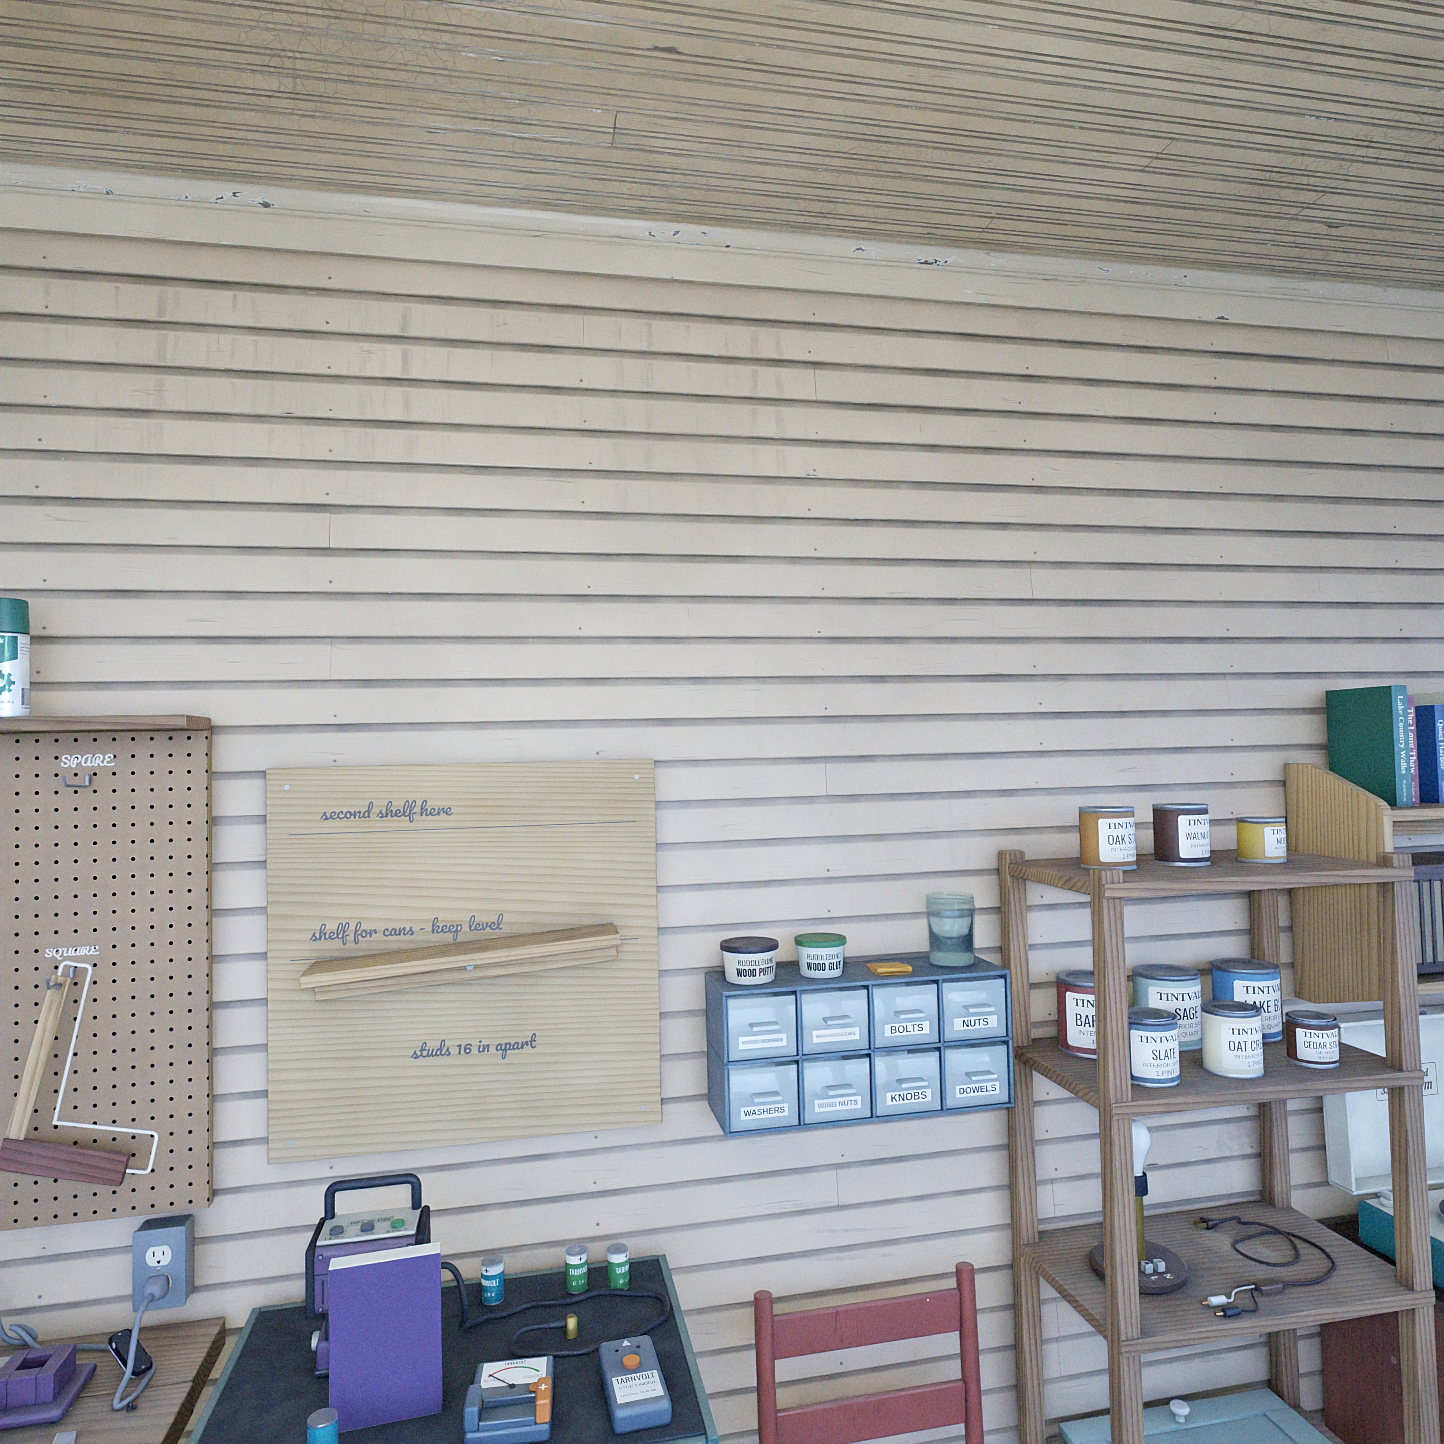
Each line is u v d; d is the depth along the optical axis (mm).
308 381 1574
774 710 1705
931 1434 1709
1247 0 1207
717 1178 1658
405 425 1603
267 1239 1509
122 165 1482
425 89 1335
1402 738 1779
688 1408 1217
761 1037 1525
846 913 1717
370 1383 1199
